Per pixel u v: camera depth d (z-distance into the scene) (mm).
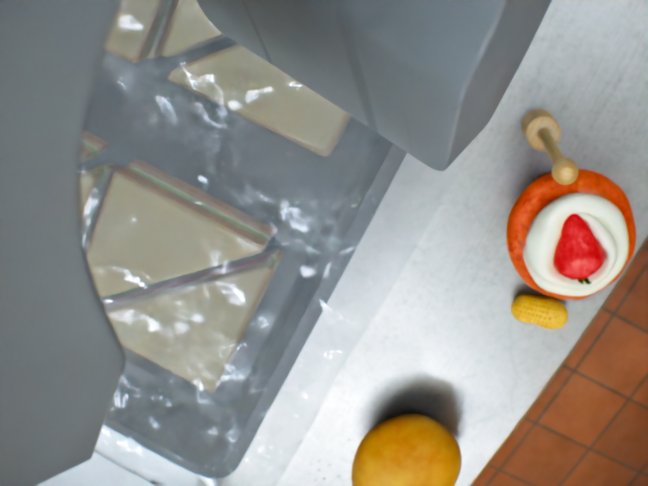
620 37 376
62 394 63
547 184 367
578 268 348
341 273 398
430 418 459
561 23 381
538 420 1476
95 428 75
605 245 350
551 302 424
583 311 436
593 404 1439
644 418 1429
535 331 447
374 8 90
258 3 112
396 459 444
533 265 366
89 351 60
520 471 1529
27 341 52
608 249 350
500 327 450
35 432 65
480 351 458
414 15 86
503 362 458
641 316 1354
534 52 389
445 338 460
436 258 442
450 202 429
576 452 1487
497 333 452
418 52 89
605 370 1408
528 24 88
